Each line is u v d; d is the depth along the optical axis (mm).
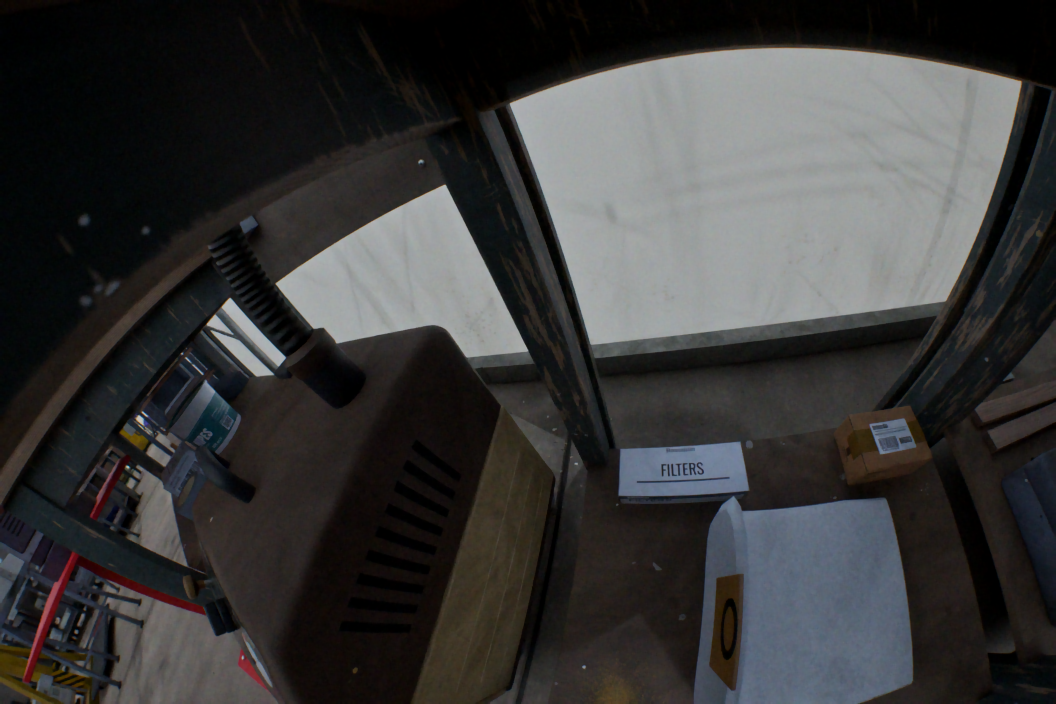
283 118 61
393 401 244
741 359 707
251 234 356
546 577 542
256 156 55
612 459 529
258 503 195
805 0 54
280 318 204
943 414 204
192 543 279
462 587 275
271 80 53
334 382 243
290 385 355
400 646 174
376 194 278
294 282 1016
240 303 430
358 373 270
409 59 116
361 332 1151
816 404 529
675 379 789
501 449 410
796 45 81
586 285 749
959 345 141
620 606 331
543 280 260
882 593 126
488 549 339
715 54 304
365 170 258
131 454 468
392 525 213
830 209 405
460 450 321
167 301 289
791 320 637
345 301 1033
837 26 55
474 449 347
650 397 782
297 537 155
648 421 732
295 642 102
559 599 488
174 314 302
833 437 344
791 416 549
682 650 243
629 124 450
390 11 93
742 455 380
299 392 324
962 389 162
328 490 182
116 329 194
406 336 310
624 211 584
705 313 711
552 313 285
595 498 485
